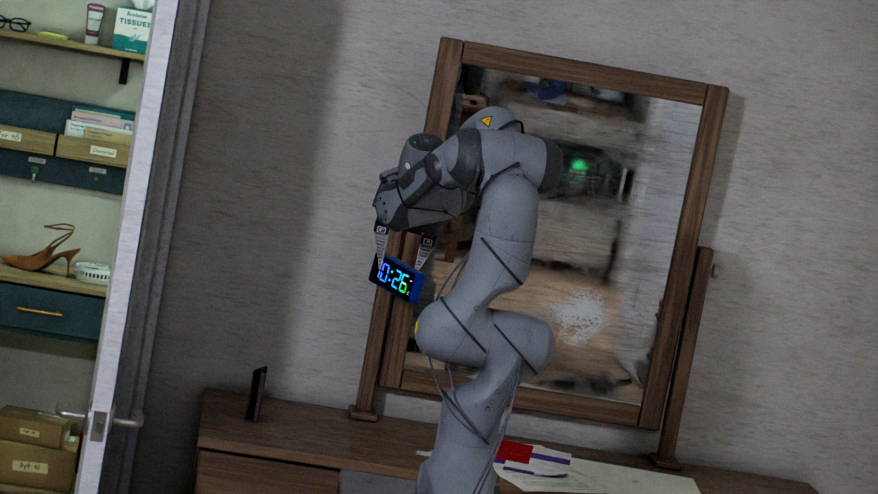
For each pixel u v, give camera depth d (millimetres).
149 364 4835
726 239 4919
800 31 4868
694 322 4855
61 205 6493
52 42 6302
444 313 3910
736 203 4910
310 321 4866
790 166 4908
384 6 4784
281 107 4796
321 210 4834
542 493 4443
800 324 4960
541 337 3938
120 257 3905
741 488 4796
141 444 4873
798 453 5002
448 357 3924
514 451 4743
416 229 4503
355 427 4707
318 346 4876
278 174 4815
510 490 4437
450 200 4320
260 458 4402
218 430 4444
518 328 3929
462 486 3895
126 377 4841
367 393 4816
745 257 4928
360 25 4785
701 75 4863
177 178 4781
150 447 4876
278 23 4770
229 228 4823
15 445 6302
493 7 4804
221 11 4756
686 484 4731
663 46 4847
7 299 6195
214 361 4861
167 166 4781
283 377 4879
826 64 4883
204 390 4820
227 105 4785
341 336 4877
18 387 6557
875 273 4959
